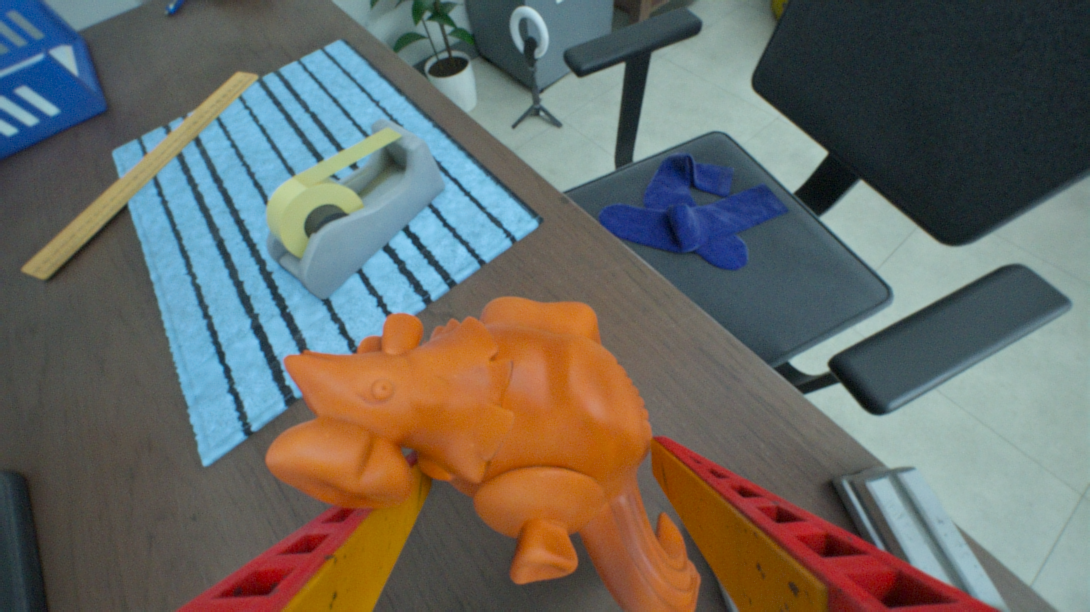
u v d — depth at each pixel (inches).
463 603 7.89
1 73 19.89
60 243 13.48
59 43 20.94
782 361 20.91
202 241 13.10
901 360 12.04
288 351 10.82
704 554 3.08
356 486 2.41
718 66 60.80
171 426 10.23
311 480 2.35
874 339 12.51
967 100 15.83
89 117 17.48
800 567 1.97
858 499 7.74
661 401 9.45
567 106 59.33
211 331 11.35
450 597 7.95
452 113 15.42
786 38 21.80
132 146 16.02
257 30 20.11
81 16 22.98
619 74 61.98
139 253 13.31
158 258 12.91
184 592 8.40
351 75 17.07
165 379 10.91
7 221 14.72
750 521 2.46
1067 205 43.64
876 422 34.81
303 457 2.27
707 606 7.53
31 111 16.18
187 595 8.36
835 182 25.12
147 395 10.72
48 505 9.53
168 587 8.47
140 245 13.48
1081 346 36.32
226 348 11.04
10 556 8.61
